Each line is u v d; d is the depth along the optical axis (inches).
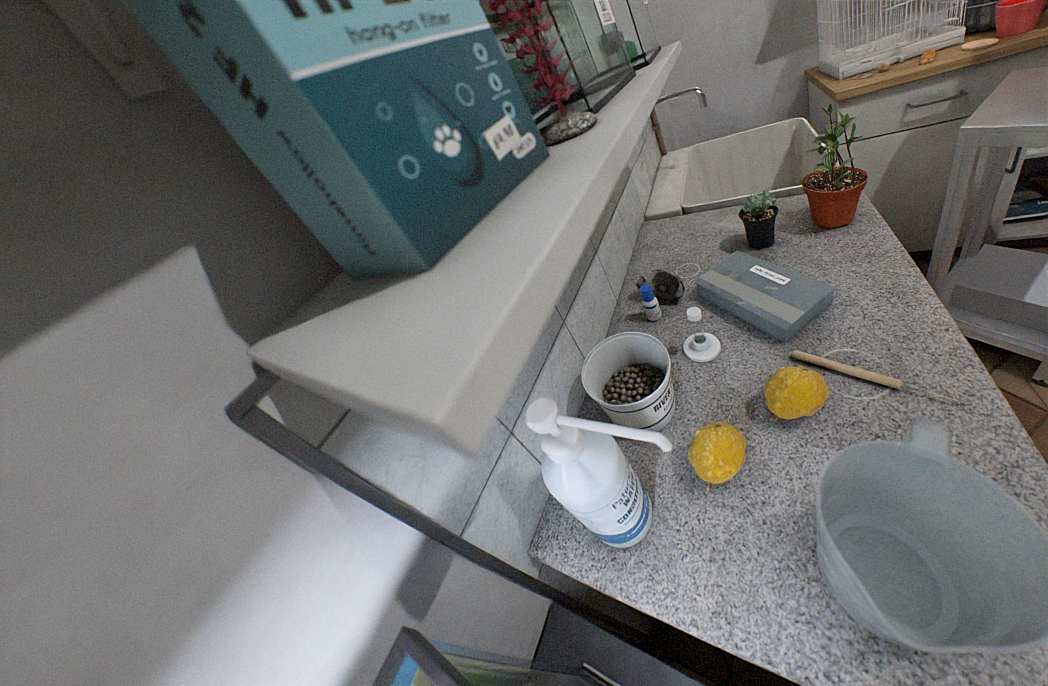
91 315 5.77
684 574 12.22
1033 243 41.26
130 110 6.44
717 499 13.82
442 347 3.60
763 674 25.55
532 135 8.50
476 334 3.50
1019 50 29.66
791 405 13.88
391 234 5.65
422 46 5.88
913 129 38.98
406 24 5.61
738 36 54.80
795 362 16.98
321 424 9.04
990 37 32.85
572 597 19.21
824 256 21.54
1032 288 30.73
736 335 20.22
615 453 11.82
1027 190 42.48
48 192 5.41
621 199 32.84
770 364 17.62
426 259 5.79
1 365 4.78
